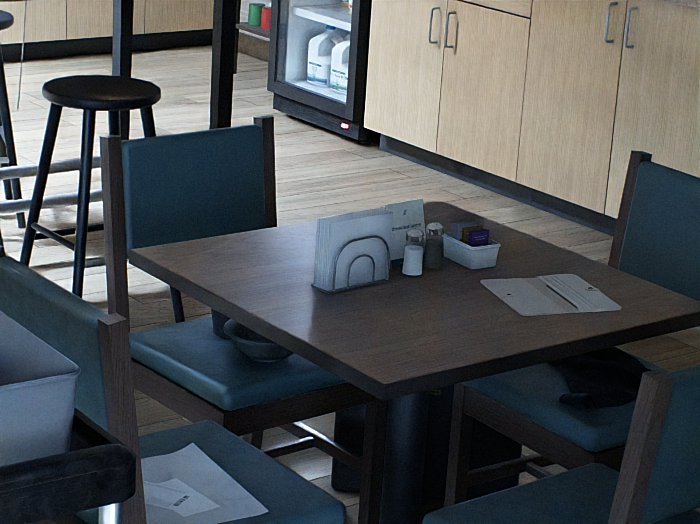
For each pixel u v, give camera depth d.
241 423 3.532
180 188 3.793
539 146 6.373
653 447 2.601
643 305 3.206
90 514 2.965
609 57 6.041
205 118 7.586
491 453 4.069
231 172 3.872
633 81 5.968
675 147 5.860
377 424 3.772
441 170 6.965
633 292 3.274
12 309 2.904
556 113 6.281
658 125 5.906
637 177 3.817
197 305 5.319
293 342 2.951
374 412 3.761
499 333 3.019
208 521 2.927
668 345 5.237
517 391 3.570
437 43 6.739
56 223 6.019
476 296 3.198
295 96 7.496
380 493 3.835
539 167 6.388
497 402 3.625
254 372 3.573
